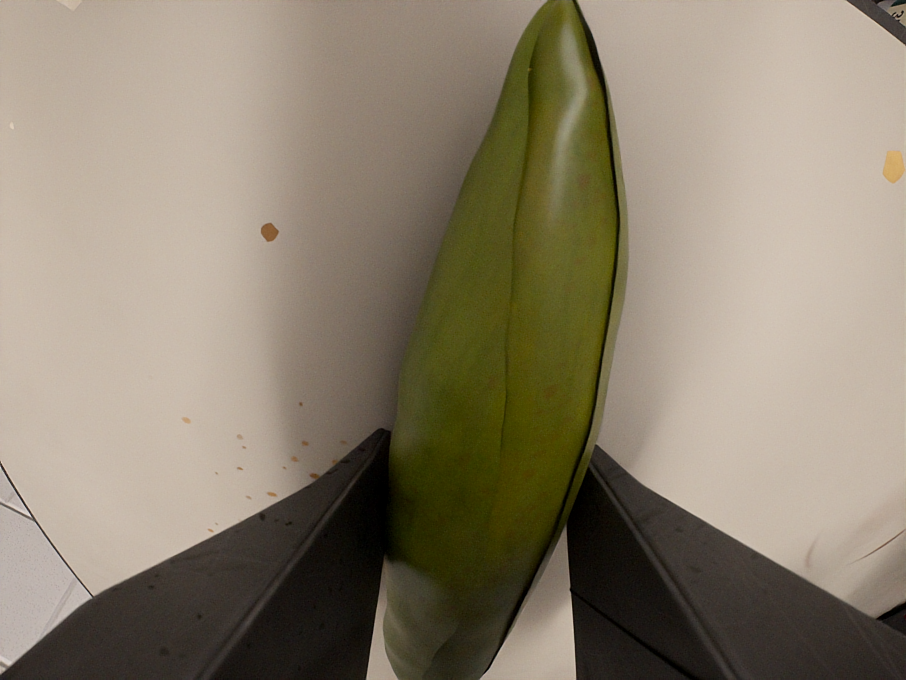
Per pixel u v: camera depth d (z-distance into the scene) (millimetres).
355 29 58
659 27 54
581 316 52
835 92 54
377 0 55
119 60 58
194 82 61
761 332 82
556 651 169
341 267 79
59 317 87
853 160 60
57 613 348
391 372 91
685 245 74
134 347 90
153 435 105
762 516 117
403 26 58
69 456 115
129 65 58
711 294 78
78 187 70
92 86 60
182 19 55
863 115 55
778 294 77
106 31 54
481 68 61
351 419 97
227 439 103
